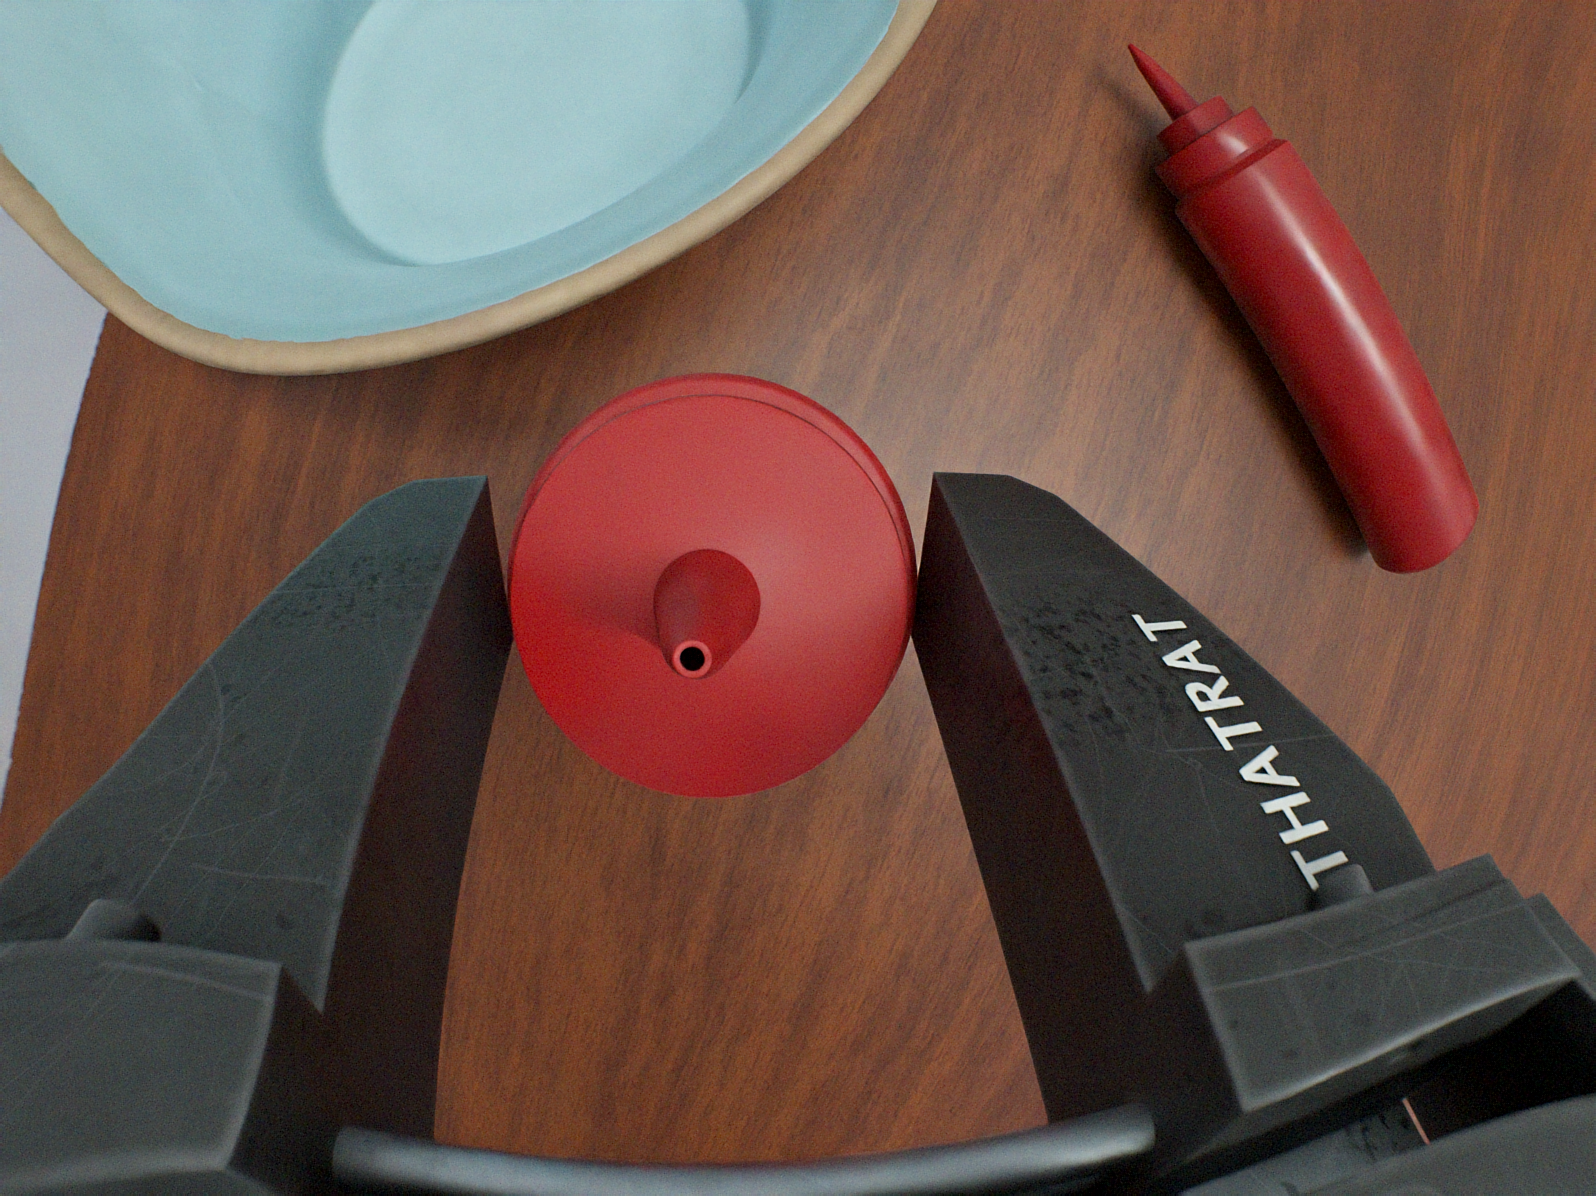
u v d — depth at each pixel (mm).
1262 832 63
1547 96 289
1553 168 293
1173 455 284
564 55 235
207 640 254
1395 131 281
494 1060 282
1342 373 240
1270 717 75
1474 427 300
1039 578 91
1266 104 274
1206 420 284
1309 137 277
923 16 142
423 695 75
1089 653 81
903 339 270
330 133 220
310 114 211
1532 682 320
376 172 227
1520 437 304
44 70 133
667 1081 290
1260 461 288
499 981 279
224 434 247
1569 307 302
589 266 143
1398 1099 55
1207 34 268
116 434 240
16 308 199
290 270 162
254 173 180
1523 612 314
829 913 288
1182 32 267
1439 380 295
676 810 279
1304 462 290
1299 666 299
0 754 241
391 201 229
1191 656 82
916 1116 303
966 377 274
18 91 128
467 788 88
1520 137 289
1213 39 269
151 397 240
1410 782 313
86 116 137
